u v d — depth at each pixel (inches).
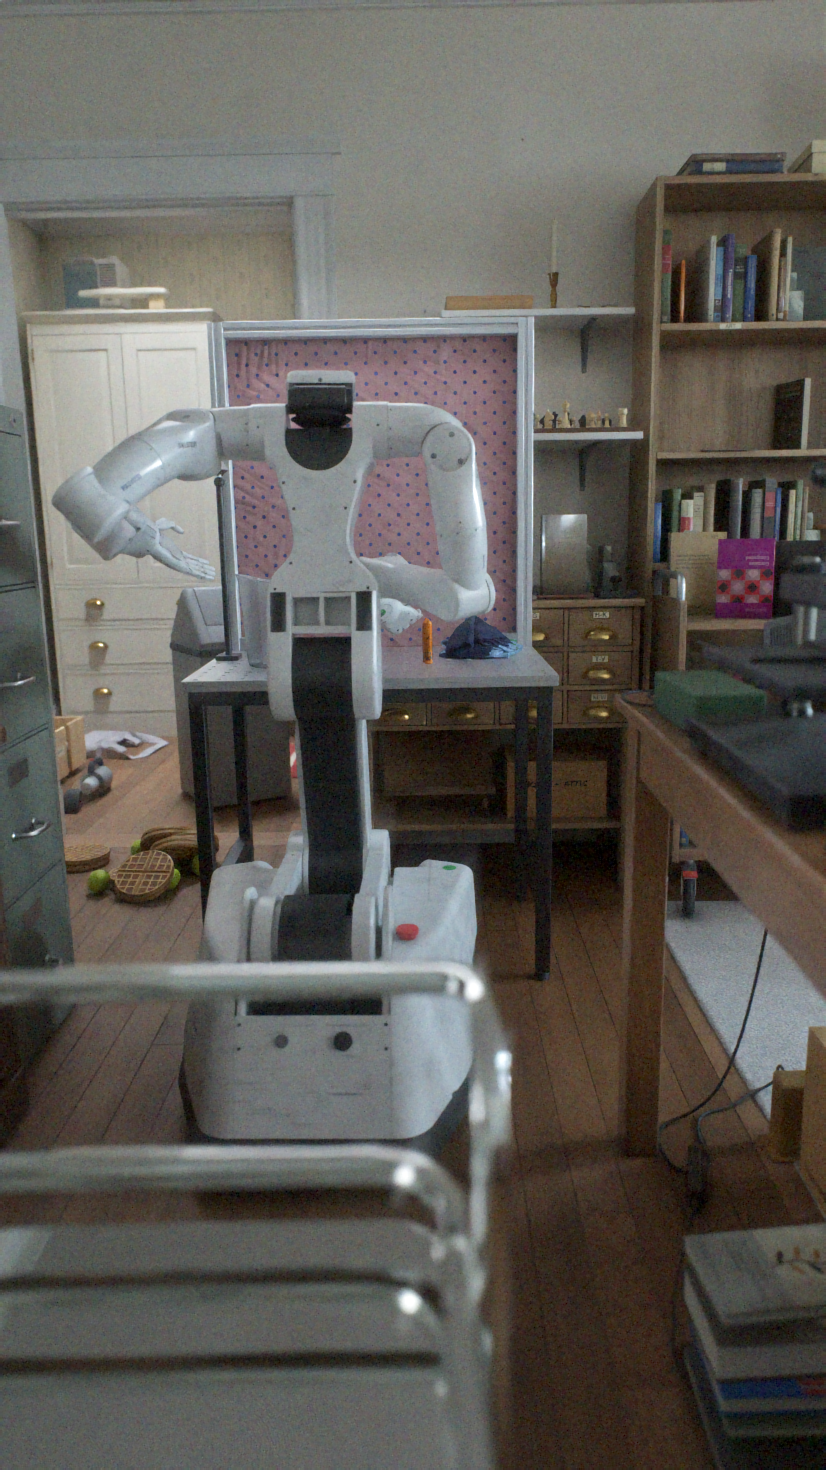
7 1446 19.48
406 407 69.49
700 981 92.15
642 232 114.05
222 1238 25.06
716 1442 45.01
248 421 69.26
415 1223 61.30
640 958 64.53
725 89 115.50
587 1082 76.32
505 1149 21.18
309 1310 22.72
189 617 147.56
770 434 122.10
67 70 115.53
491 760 122.11
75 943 103.47
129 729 204.06
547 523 110.34
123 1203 63.56
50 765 85.04
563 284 119.94
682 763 46.99
